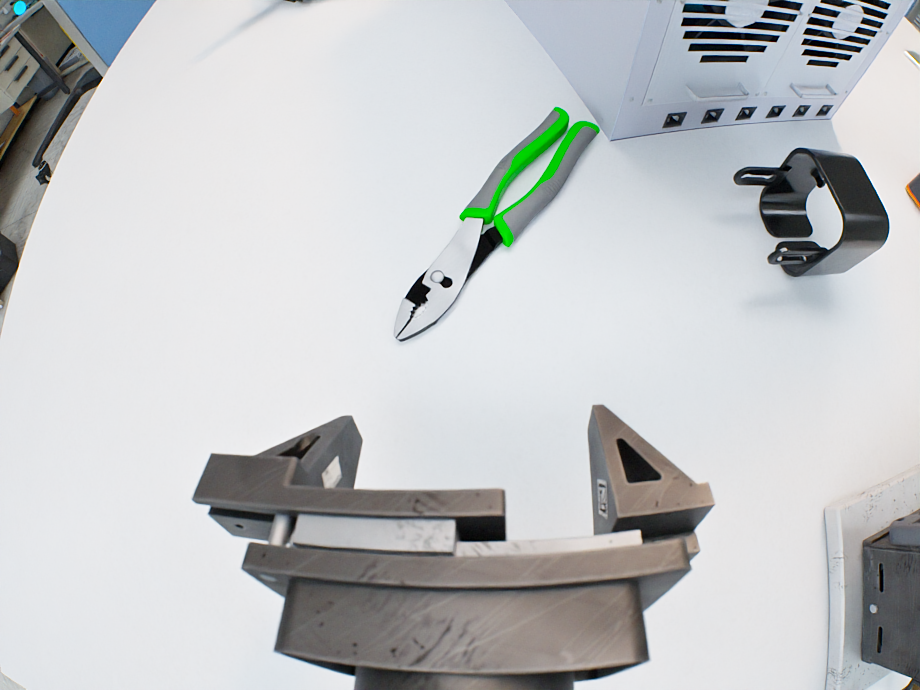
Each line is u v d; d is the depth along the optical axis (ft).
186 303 0.896
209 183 1.013
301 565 0.274
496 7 1.166
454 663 0.224
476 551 0.298
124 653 0.639
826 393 0.697
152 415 0.816
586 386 0.759
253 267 0.905
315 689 0.617
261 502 0.318
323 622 0.251
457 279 0.820
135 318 0.902
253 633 0.658
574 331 0.793
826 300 0.759
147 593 0.688
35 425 0.841
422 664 0.225
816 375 0.712
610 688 0.578
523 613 0.246
